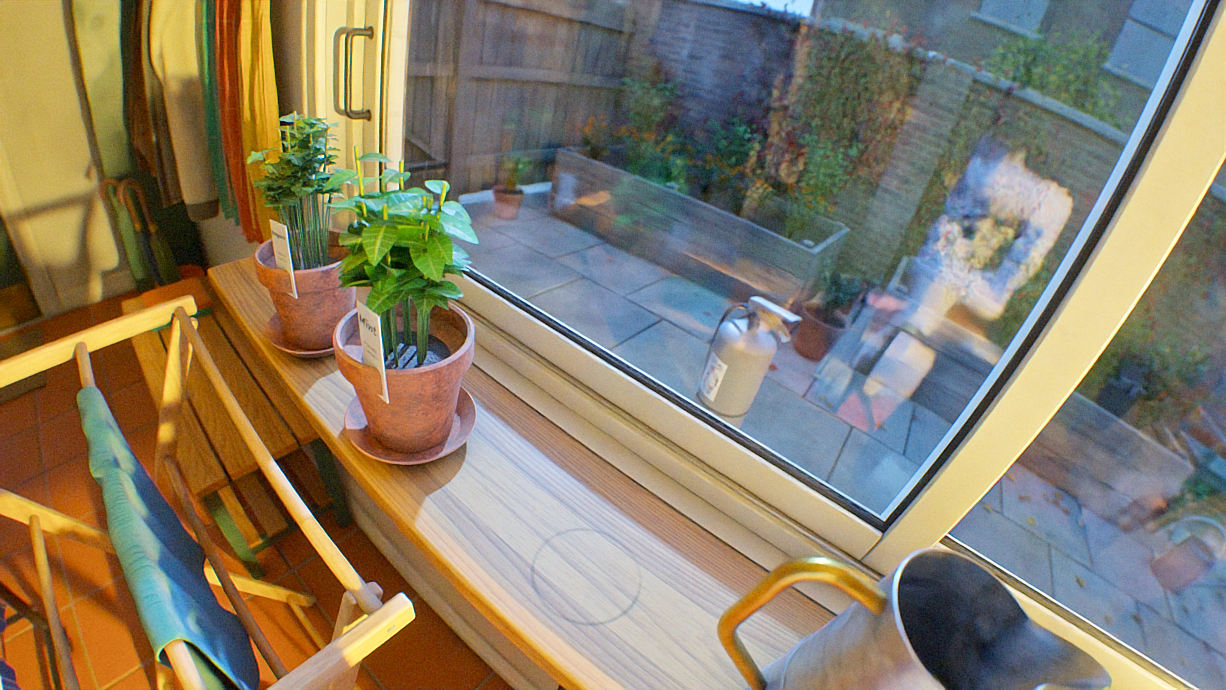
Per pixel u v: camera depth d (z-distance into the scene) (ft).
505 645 3.272
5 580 2.579
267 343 1.732
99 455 1.149
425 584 3.769
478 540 1.300
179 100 2.585
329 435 1.468
